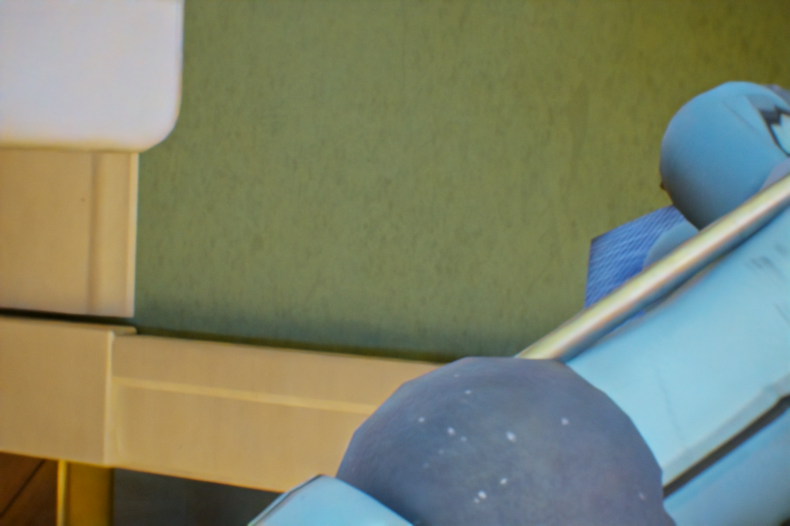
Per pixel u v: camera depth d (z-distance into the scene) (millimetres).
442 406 126
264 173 1277
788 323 132
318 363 1216
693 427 129
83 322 1376
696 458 127
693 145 188
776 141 183
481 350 1170
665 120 1093
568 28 1133
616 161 1113
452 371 130
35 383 1372
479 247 1171
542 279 1143
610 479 124
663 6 1094
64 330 1354
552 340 133
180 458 1300
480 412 125
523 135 1152
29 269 1398
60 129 424
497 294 1163
